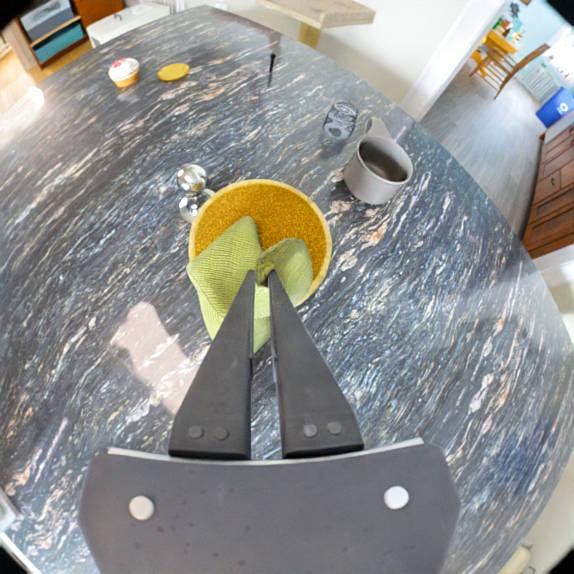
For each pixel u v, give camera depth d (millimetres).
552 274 755
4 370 238
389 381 335
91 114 353
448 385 348
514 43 1308
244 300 137
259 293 176
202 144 369
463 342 368
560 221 987
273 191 260
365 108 450
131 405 275
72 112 348
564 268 687
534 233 1205
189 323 311
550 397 386
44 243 293
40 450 225
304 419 73
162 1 1032
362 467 52
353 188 368
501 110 1962
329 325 339
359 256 367
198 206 318
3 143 306
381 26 611
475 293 393
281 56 459
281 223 249
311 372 91
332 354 331
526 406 368
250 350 102
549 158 1518
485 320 386
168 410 283
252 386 307
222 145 374
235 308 129
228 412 73
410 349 350
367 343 342
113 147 345
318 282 246
